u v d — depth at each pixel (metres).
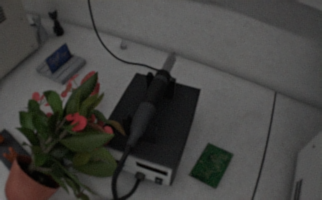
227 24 0.572
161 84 0.408
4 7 0.558
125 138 0.396
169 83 0.423
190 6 0.589
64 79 0.640
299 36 0.481
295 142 0.508
